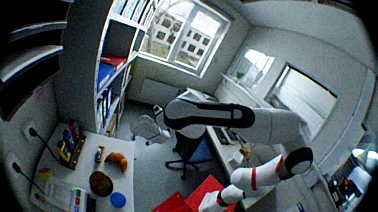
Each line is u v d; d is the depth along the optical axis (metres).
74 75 0.349
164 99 2.344
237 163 0.963
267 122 0.247
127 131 1.644
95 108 0.500
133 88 2.103
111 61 0.775
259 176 0.372
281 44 1.215
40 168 0.144
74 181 0.262
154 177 1.257
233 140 1.423
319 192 0.378
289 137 0.221
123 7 0.391
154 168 1.368
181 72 2.176
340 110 0.413
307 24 0.589
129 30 0.890
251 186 0.381
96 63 0.370
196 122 0.281
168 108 0.308
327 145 0.511
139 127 0.389
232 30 1.839
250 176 0.404
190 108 0.293
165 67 2.035
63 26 0.109
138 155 1.412
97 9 0.232
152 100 2.285
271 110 0.264
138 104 2.336
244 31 1.880
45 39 0.093
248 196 0.422
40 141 0.210
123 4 0.368
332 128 0.493
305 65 0.874
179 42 1.963
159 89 2.182
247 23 1.770
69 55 0.286
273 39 1.350
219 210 0.482
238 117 0.253
